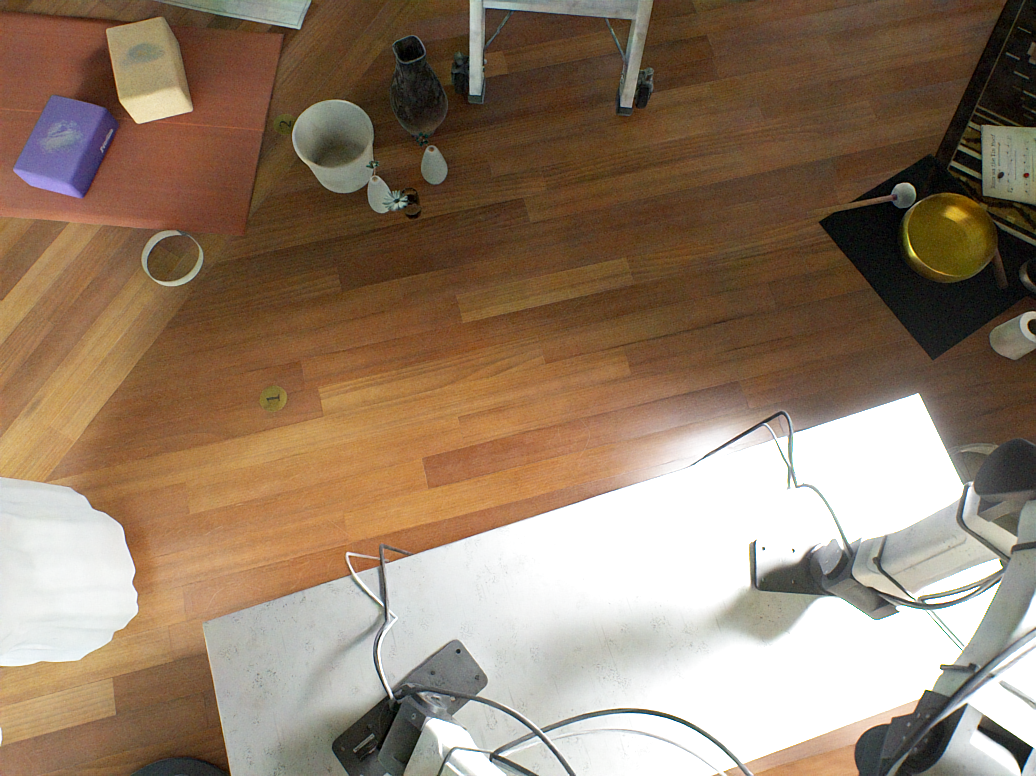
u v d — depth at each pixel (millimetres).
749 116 1949
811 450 1016
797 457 1012
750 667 934
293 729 900
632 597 954
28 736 1489
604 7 1681
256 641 927
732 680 930
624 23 2022
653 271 1816
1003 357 1778
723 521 985
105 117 1818
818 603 959
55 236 1798
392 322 1759
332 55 1967
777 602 958
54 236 1797
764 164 1910
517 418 1702
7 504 1254
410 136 1904
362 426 1687
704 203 1873
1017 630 535
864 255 1842
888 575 780
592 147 1909
